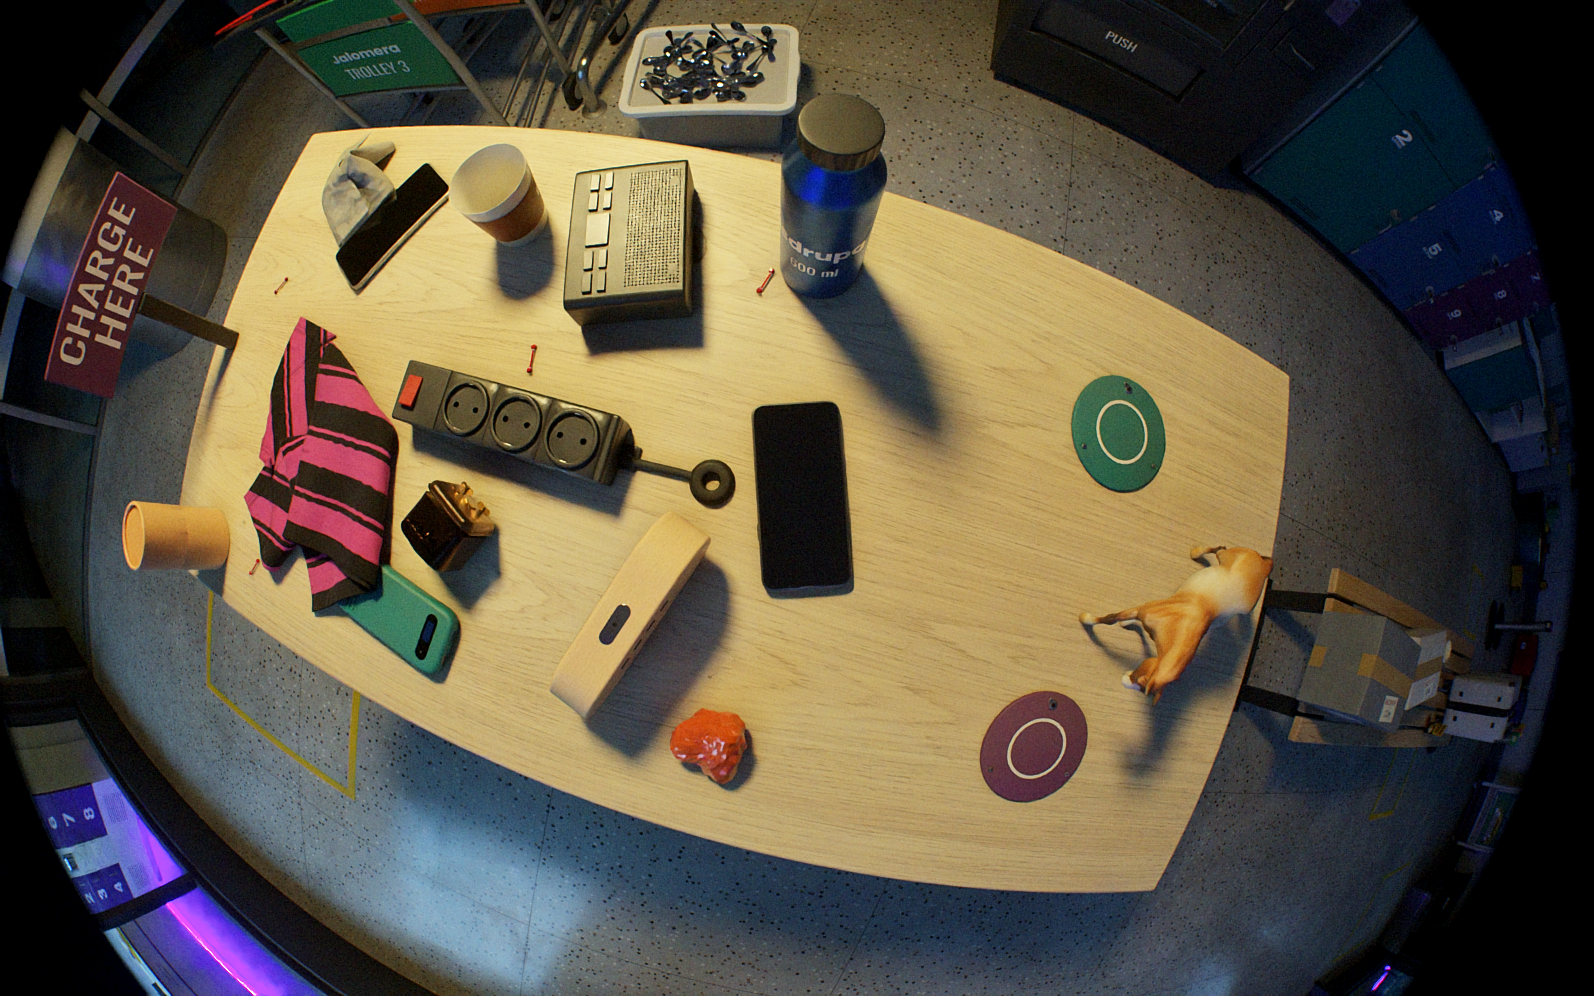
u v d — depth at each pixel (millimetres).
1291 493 1474
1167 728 507
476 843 1410
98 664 1417
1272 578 1456
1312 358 1505
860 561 519
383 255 529
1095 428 522
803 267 472
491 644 514
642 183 487
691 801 505
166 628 1441
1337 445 1485
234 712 1425
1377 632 779
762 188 542
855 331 532
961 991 1372
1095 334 532
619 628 433
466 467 524
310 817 1404
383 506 504
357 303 537
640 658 514
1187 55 1036
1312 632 1442
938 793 505
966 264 536
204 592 1453
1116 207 1531
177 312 406
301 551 519
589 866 1409
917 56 1566
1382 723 745
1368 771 1393
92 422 1503
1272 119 1050
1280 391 530
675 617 516
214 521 496
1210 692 508
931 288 535
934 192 1528
